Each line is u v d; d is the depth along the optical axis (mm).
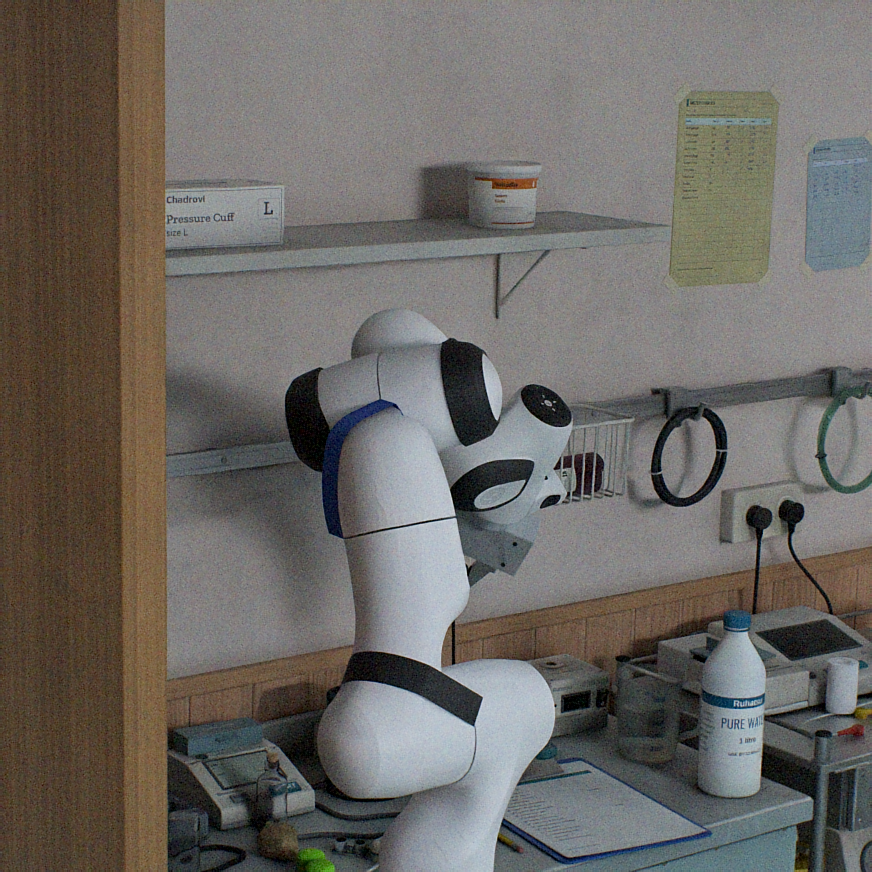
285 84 2964
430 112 3112
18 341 1726
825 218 3613
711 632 3487
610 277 3363
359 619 2134
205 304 2950
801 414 3661
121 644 1668
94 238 1630
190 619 3021
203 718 3051
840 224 3636
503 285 3243
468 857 2131
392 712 2066
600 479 3201
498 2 3149
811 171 3576
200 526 3005
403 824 2167
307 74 2982
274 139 2969
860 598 3812
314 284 3047
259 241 2779
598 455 3205
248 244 2771
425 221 3098
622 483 3231
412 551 2109
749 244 3522
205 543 3014
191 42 2870
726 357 3536
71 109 1633
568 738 3240
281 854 2760
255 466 2998
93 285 1638
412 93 3089
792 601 3712
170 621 3003
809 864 3128
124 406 1632
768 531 3615
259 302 2999
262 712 3108
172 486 2968
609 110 3305
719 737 2998
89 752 1720
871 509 3803
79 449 1679
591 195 3313
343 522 2147
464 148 3158
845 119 3603
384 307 3123
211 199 2733
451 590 2120
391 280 3122
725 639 2999
